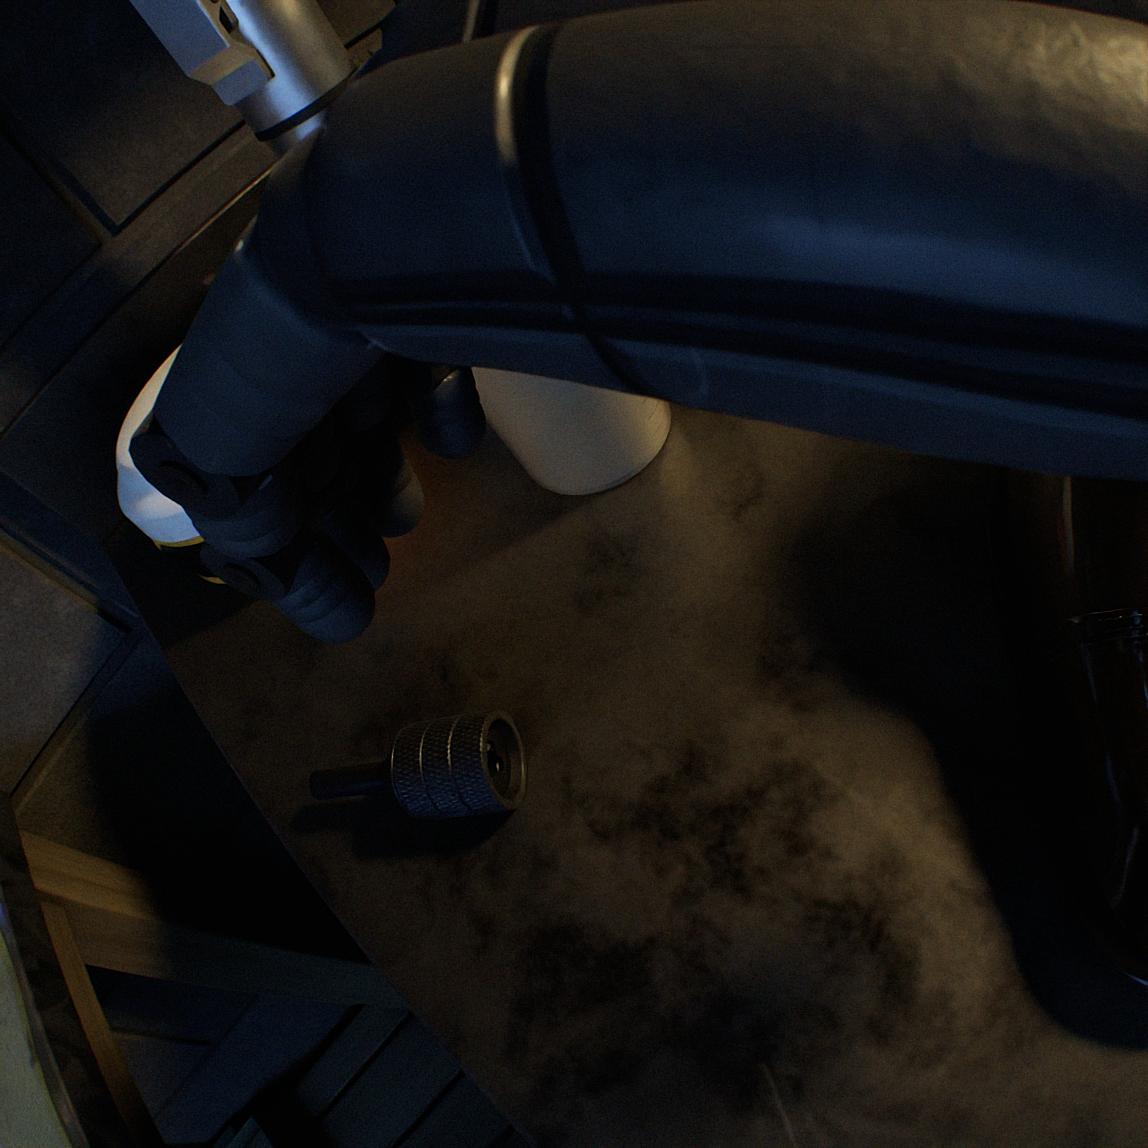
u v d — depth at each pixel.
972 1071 0.135
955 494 0.214
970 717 0.179
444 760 0.199
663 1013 0.170
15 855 0.379
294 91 0.265
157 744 0.527
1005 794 0.165
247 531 0.064
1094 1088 0.121
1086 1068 0.124
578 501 0.273
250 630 0.310
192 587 0.347
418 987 0.197
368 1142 0.747
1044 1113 0.123
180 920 0.513
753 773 0.195
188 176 0.377
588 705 0.226
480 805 0.200
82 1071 0.272
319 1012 0.829
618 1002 0.175
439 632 0.265
